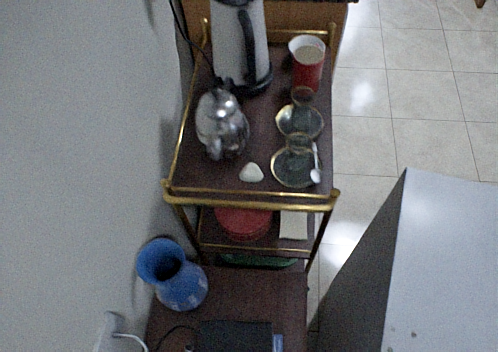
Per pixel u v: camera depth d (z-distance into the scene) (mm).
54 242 483
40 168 446
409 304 523
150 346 795
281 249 966
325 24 927
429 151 1725
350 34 2138
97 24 556
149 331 810
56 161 476
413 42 2095
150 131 806
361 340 625
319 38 966
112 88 617
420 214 591
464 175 1657
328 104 840
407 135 1773
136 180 746
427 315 515
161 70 851
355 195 1616
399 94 1903
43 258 463
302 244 1014
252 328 767
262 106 840
